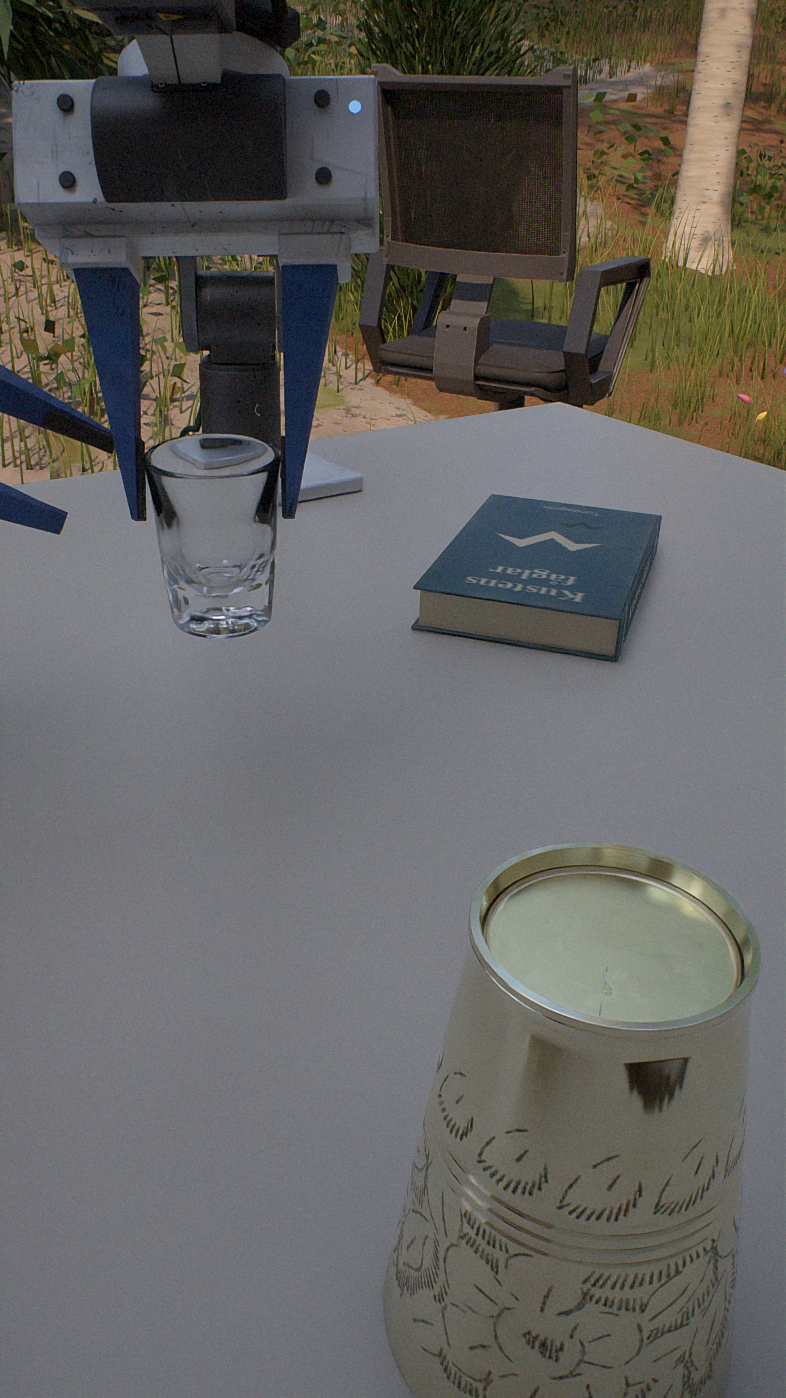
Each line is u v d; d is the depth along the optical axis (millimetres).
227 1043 383
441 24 4028
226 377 870
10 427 3247
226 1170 338
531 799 522
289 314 442
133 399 446
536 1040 226
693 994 233
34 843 481
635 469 1003
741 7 5884
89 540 808
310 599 724
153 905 447
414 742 566
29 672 623
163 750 552
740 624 706
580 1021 218
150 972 413
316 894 456
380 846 486
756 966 233
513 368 2495
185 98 401
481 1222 248
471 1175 248
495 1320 253
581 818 509
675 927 252
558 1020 220
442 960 423
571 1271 240
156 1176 335
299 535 829
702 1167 236
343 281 460
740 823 509
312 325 442
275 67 431
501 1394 258
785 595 751
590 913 256
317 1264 311
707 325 4897
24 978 408
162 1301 300
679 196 6370
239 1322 296
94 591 726
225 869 469
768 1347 294
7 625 676
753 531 863
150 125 401
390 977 414
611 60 10643
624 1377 250
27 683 611
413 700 605
